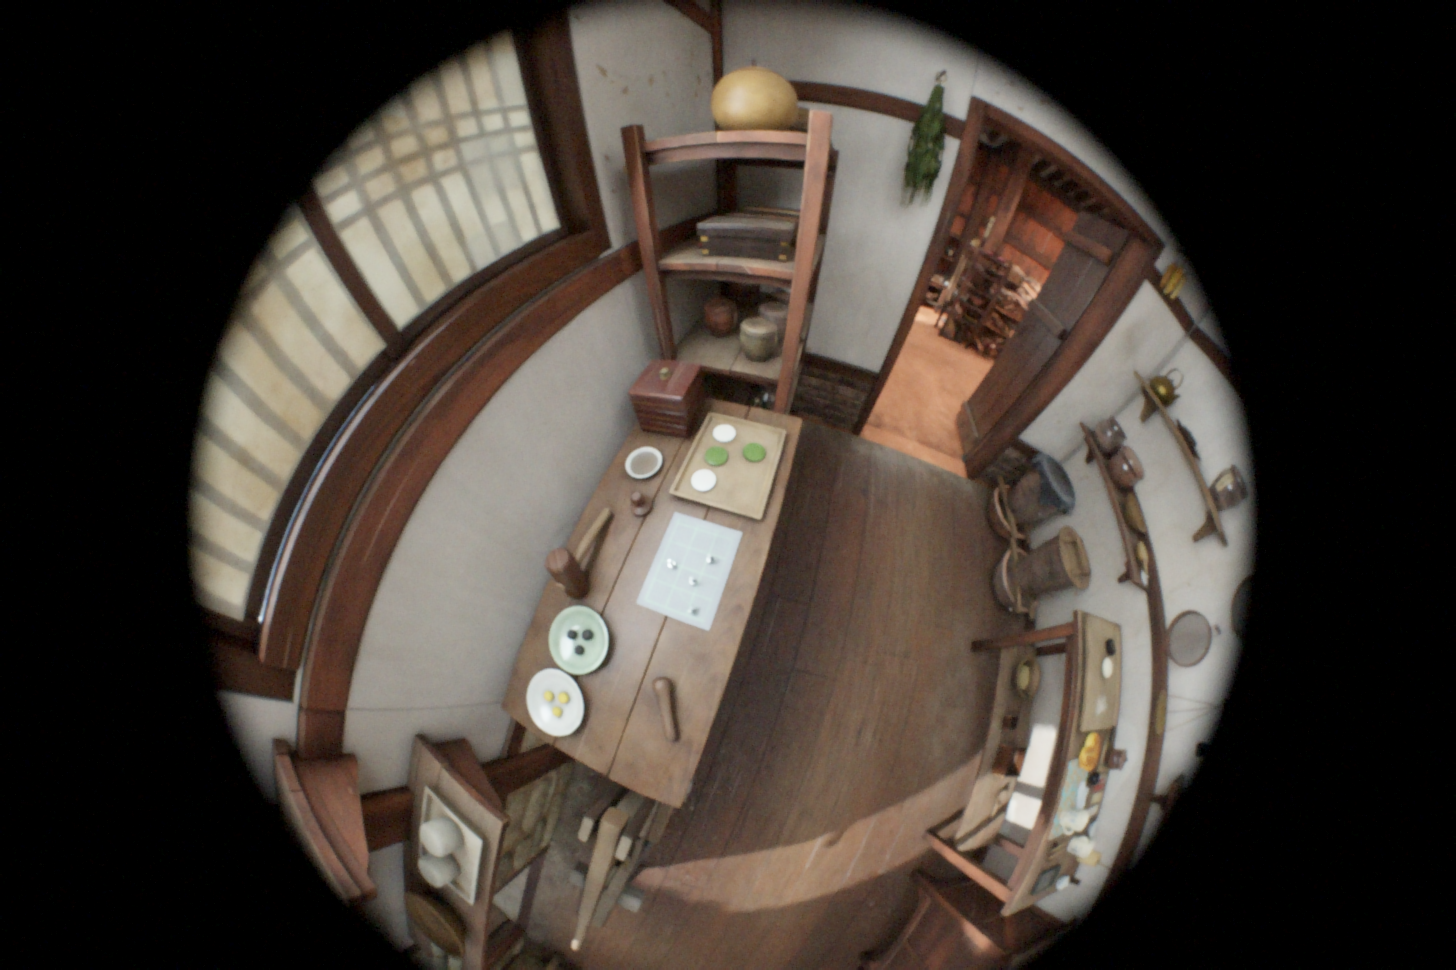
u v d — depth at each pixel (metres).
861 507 1.601
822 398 1.690
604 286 0.537
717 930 0.565
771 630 1.331
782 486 0.740
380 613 0.254
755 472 0.749
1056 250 1.200
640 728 0.502
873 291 0.988
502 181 0.204
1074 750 0.339
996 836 0.521
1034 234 1.269
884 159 0.440
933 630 1.272
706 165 0.594
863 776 0.980
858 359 1.354
